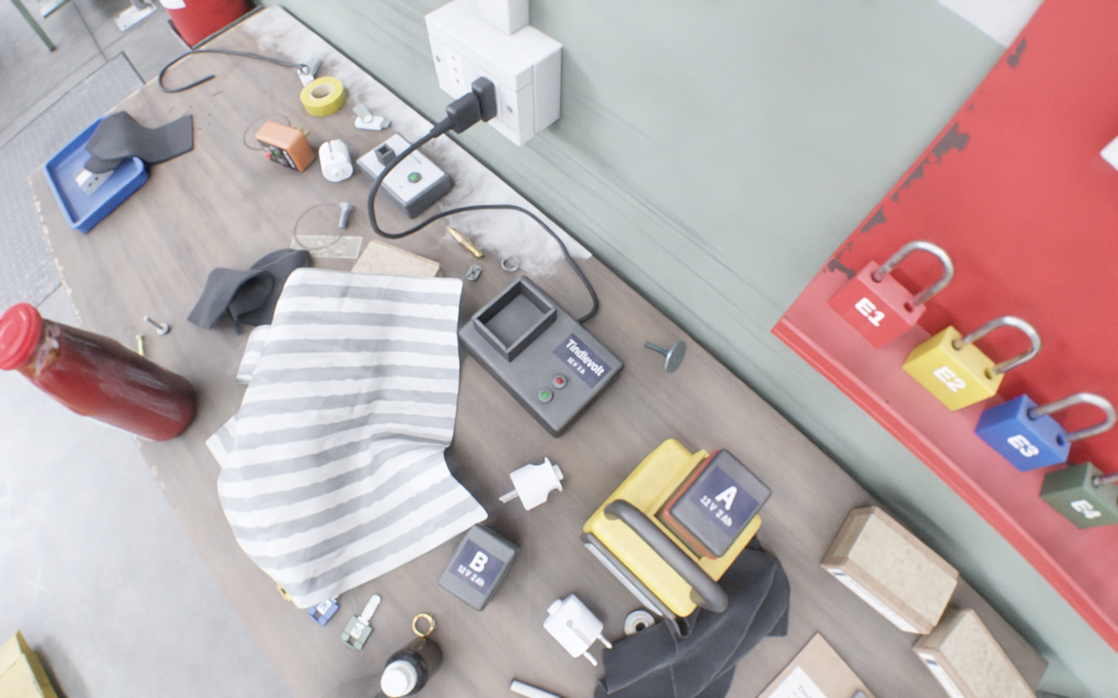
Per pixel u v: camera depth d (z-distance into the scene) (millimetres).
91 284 581
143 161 666
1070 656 382
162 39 2193
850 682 408
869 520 430
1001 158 207
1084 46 146
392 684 336
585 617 412
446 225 613
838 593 445
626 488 385
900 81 228
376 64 707
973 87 201
